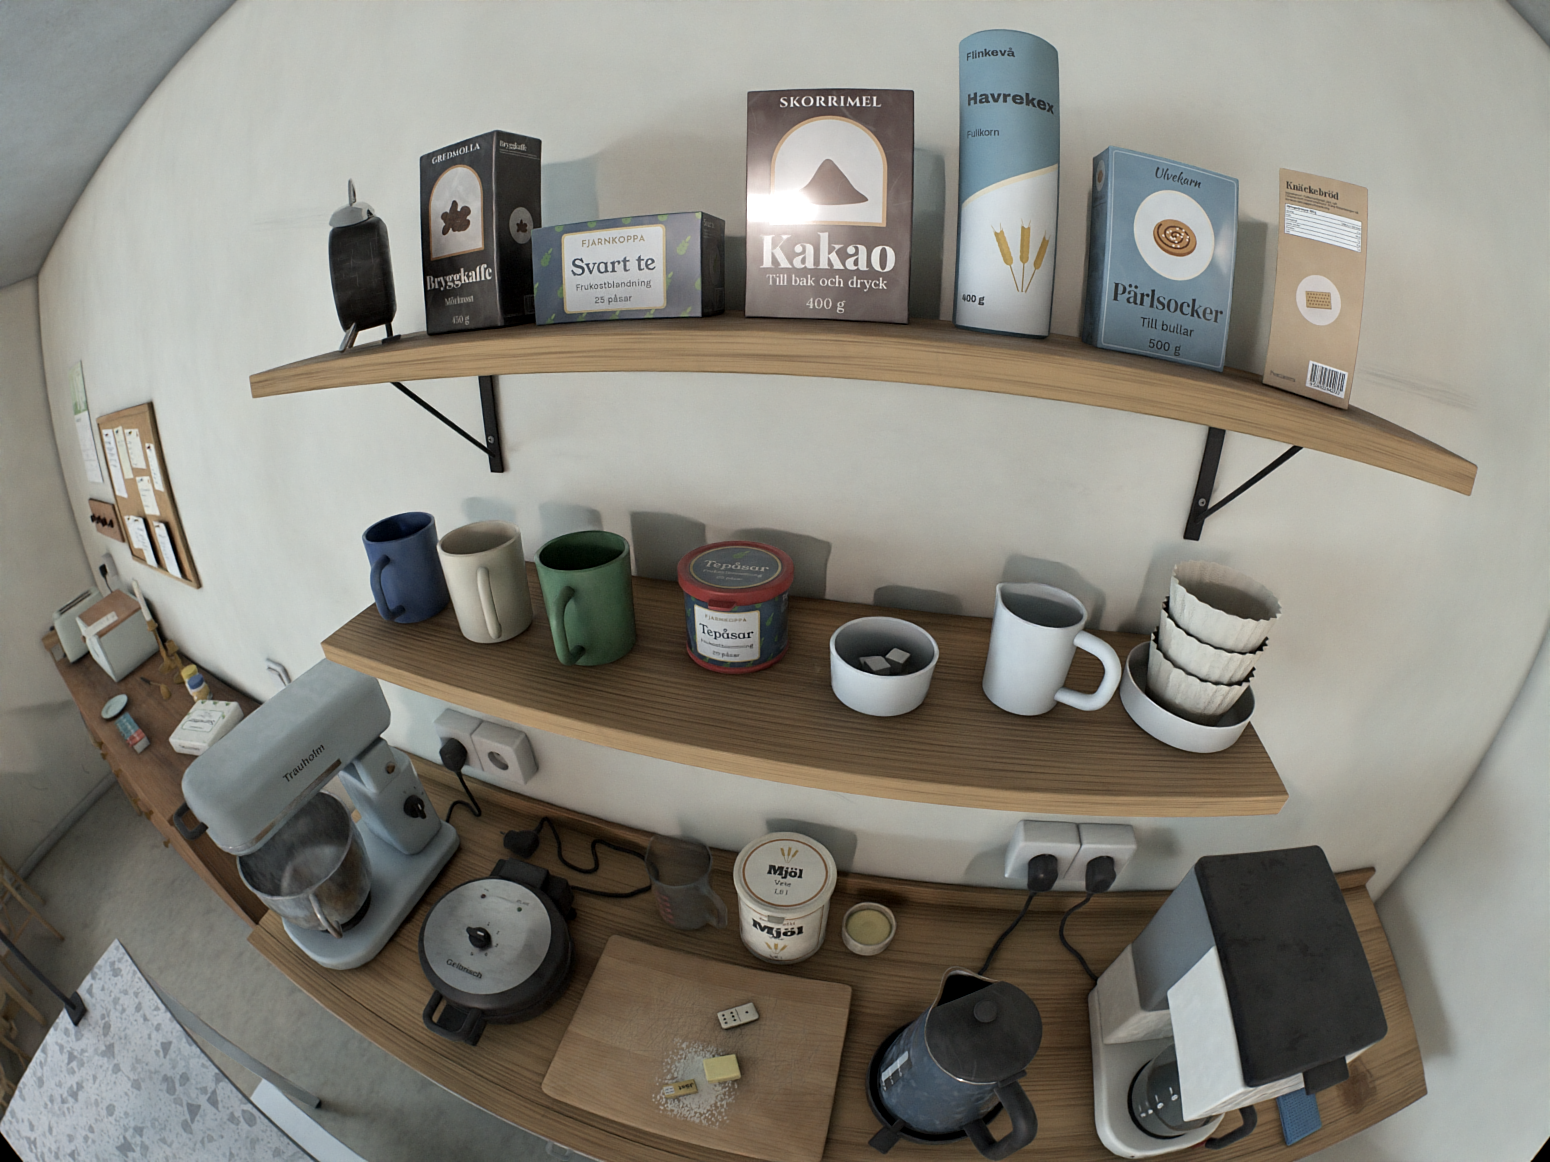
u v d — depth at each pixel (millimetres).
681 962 668
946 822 710
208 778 449
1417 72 182
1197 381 237
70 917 762
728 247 477
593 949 693
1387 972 424
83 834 1132
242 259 585
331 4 388
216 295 624
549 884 723
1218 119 318
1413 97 203
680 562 497
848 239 344
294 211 536
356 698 645
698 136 436
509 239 395
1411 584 422
